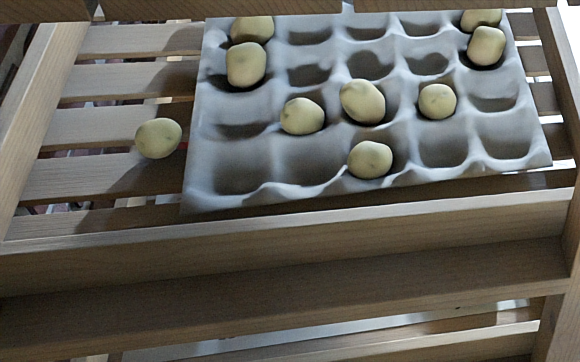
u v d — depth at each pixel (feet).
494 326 2.398
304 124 1.842
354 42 2.157
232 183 1.795
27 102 1.755
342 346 2.282
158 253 1.569
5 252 1.473
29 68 1.809
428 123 1.957
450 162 1.931
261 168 1.801
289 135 1.862
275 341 2.262
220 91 1.964
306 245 1.665
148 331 1.561
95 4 0.963
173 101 2.950
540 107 2.146
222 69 2.028
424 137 1.948
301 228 1.613
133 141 1.871
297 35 2.210
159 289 1.632
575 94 2.001
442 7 1.057
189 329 1.588
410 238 1.736
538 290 1.804
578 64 8.770
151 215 1.714
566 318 1.958
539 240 1.860
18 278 1.529
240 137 1.899
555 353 2.117
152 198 2.581
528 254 1.826
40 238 1.507
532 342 2.329
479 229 1.771
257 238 1.605
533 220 1.794
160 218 1.711
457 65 2.120
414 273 1.745
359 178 1.786
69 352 1.552
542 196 1.757
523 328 2.278
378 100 1.948
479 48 2.162
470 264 1.783
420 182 1.805
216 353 2.212
